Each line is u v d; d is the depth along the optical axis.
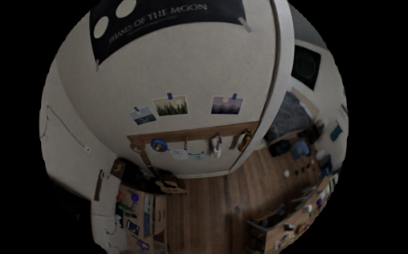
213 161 0.848
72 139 0.250
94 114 0.362
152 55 0.216
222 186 1.163
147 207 0.623
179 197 1.120
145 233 0.347
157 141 0.476
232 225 0.633
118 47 0.157
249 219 0.622
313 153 0.738
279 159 1.164
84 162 0.340
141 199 0.586
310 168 0.592
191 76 0.283
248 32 0.145
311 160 0.684
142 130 0.483
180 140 0.524
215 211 0.881
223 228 0.628
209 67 0.259
